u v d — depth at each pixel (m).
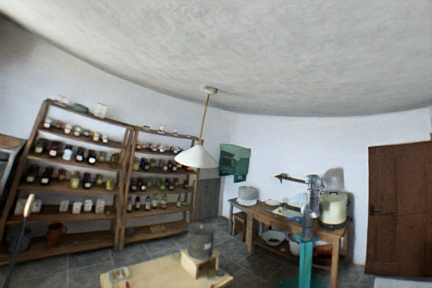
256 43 0.365
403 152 1.733
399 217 1.260
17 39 0.613
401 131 2.012
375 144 2.082
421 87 0.744
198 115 2.762
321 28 0.301
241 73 0.578
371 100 1.024
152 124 1.970
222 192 2.492
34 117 0.614
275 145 2.735
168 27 0.331
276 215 1.642
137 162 1.390
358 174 1.938
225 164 2.585
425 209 1.197
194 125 2.617
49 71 0.899
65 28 0.431
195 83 0.881
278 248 1.361
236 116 3.455
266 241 1.439
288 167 2.414
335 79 0.578
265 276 0.909
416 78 0.587
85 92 1.254
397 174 1.612
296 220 1.534
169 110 2.306
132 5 0.265
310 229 1.209
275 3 0.250
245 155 2.701
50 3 0.262
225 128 3.194
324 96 0.876
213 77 0.683
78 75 1.225
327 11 0.260
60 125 0.811
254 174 2.554
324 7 0.253
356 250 1.249
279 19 0.284
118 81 1.715
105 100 1.469
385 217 1.326
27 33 0.722
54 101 0.806
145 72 0.876
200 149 0.711
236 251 1.284
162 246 0.939
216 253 0.664
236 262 1.069
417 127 1.932
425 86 0.730
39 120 0.584
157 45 0.432
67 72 1.102
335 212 1.447
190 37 0.364
